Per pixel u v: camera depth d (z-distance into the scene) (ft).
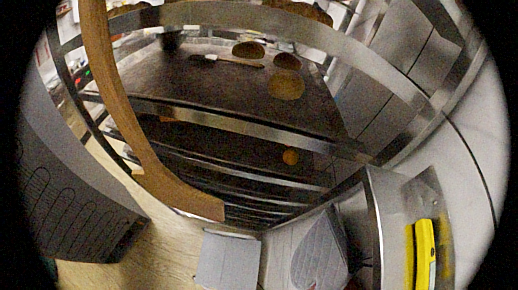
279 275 1.560
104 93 0.296
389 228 0.270
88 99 0.507
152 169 0.715
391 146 0.528
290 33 0.307
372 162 0.643
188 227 3.022
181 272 2.268
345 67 1.275
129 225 1.971
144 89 0.684
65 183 0.597
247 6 0.258
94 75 0.233
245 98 0.795
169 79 0.788
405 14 0.386
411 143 0.419
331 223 0.758
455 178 0.219
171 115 0.592
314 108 0.901
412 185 0.403
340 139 0.670
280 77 0.774
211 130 1.142
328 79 1.675
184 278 2.194
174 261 2.386
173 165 1.301
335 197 0.902
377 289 0.170
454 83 0.174
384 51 0.695
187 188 0.898
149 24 0.268
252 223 2.647
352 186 0.761
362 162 0.693
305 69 1.389
